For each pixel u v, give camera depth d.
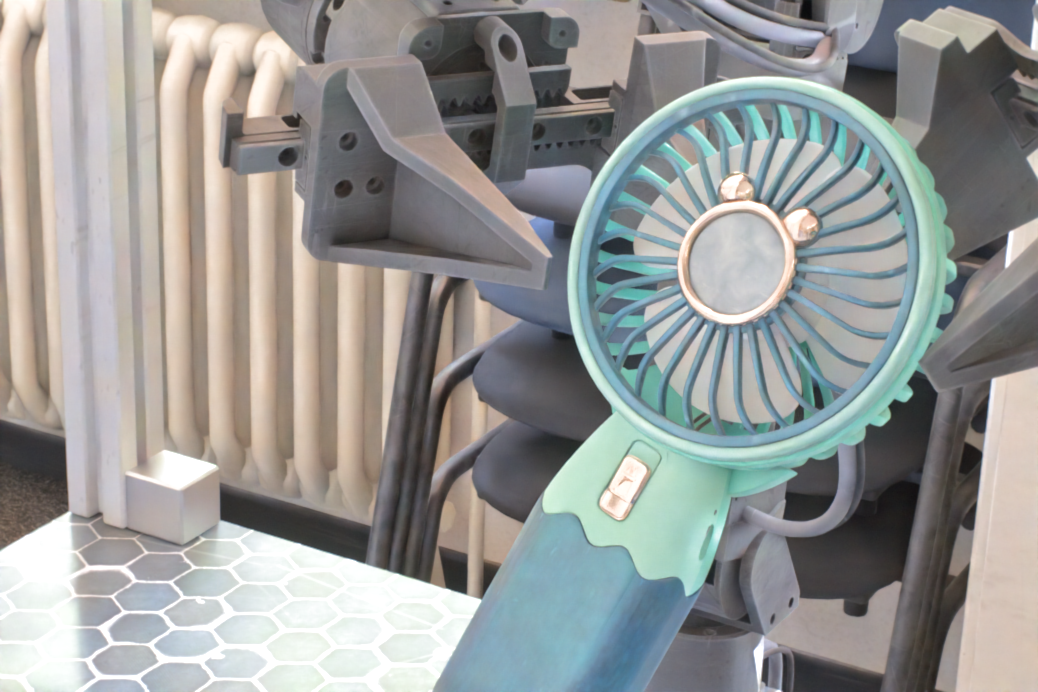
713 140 1.037
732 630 1.113
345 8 0.726
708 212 0.590
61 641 1.201
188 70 2.639
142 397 1.313
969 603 1.800
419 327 2.077
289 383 2.747
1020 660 1.787
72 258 1.272
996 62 0.631
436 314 2.101
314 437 2.702
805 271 0.579
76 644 1.199
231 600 1.247
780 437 0.577
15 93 2.758
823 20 1.002
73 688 1.158
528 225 0.631
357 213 0.675
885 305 0.572
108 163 1.238
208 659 1.189
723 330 0.585
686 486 0.593
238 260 2.721
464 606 1.249
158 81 2.699
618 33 2.494
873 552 1.986
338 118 0.655
